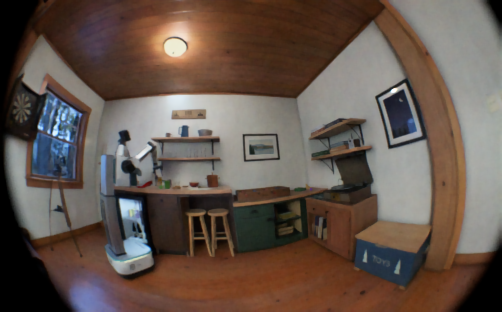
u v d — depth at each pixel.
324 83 2.113
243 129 2.551
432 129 0.624
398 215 0.921
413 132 0.870
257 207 1.731
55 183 0.525
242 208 1.681
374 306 0.337
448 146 0.486
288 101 2.948
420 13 0.502
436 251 0.346
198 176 2.157
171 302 0.510
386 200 1.100
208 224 1.976
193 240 1.607
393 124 1.080
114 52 1.079
